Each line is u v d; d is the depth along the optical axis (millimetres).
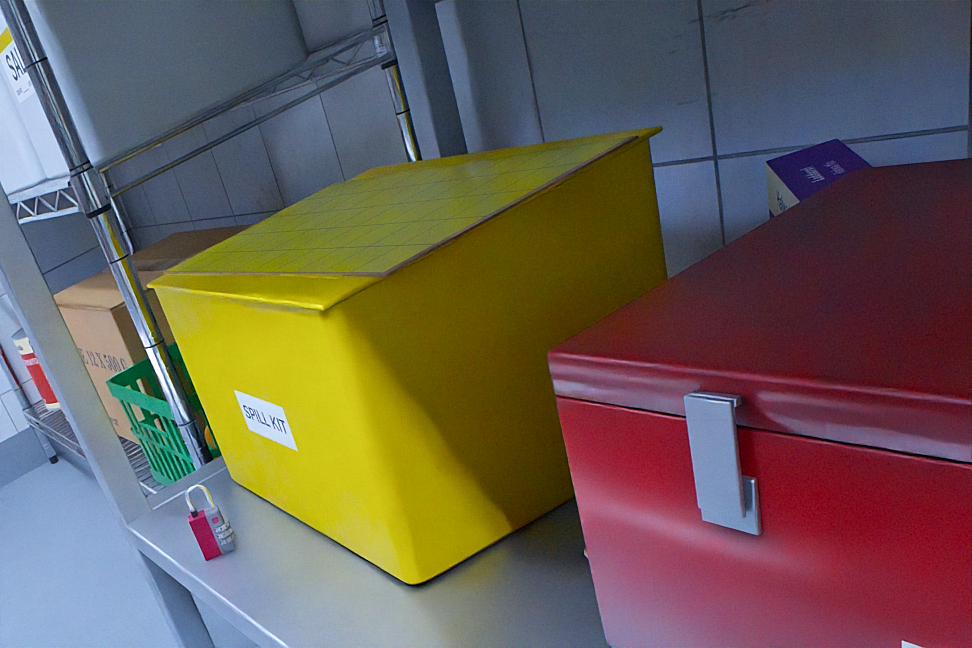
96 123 999
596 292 627
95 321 1439
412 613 650
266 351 694
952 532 320
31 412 2178
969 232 382
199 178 1724
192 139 1666
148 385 1404
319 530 797
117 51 981
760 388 357
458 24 982
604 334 445
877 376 323
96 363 1568
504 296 605
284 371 681
